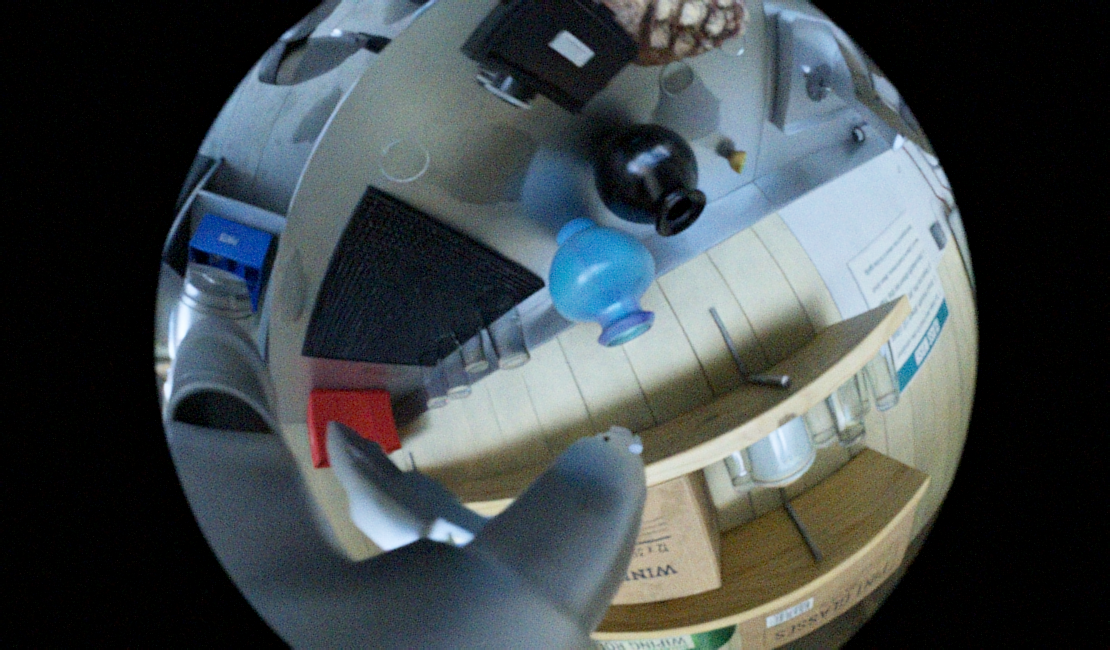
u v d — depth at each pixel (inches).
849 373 6.18
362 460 2.46
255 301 19.64
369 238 10.16
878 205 9.02
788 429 8.34
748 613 5.35
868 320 6.83
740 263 18.10
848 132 8.32
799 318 15.18
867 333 5.88
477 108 7.16
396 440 26.82
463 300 19.37
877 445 8.68
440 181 9.75
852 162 10.01
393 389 30.72
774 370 13.87
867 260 10.85
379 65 3.29
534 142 9.85
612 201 10.77
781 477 8.00
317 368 17.27
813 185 13.65
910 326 7.22
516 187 12.10
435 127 7.14
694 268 20.03
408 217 10.47
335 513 23.83
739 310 17.89
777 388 9.85
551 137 9.88
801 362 10.87
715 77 7.09
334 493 25.95
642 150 8.36
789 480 7.58
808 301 14.80
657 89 8.11
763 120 10.01
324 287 10.60
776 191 15.88
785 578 5.94
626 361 21.93
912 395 6.41
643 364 21.21
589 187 13.96
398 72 4.04
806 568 5.35
